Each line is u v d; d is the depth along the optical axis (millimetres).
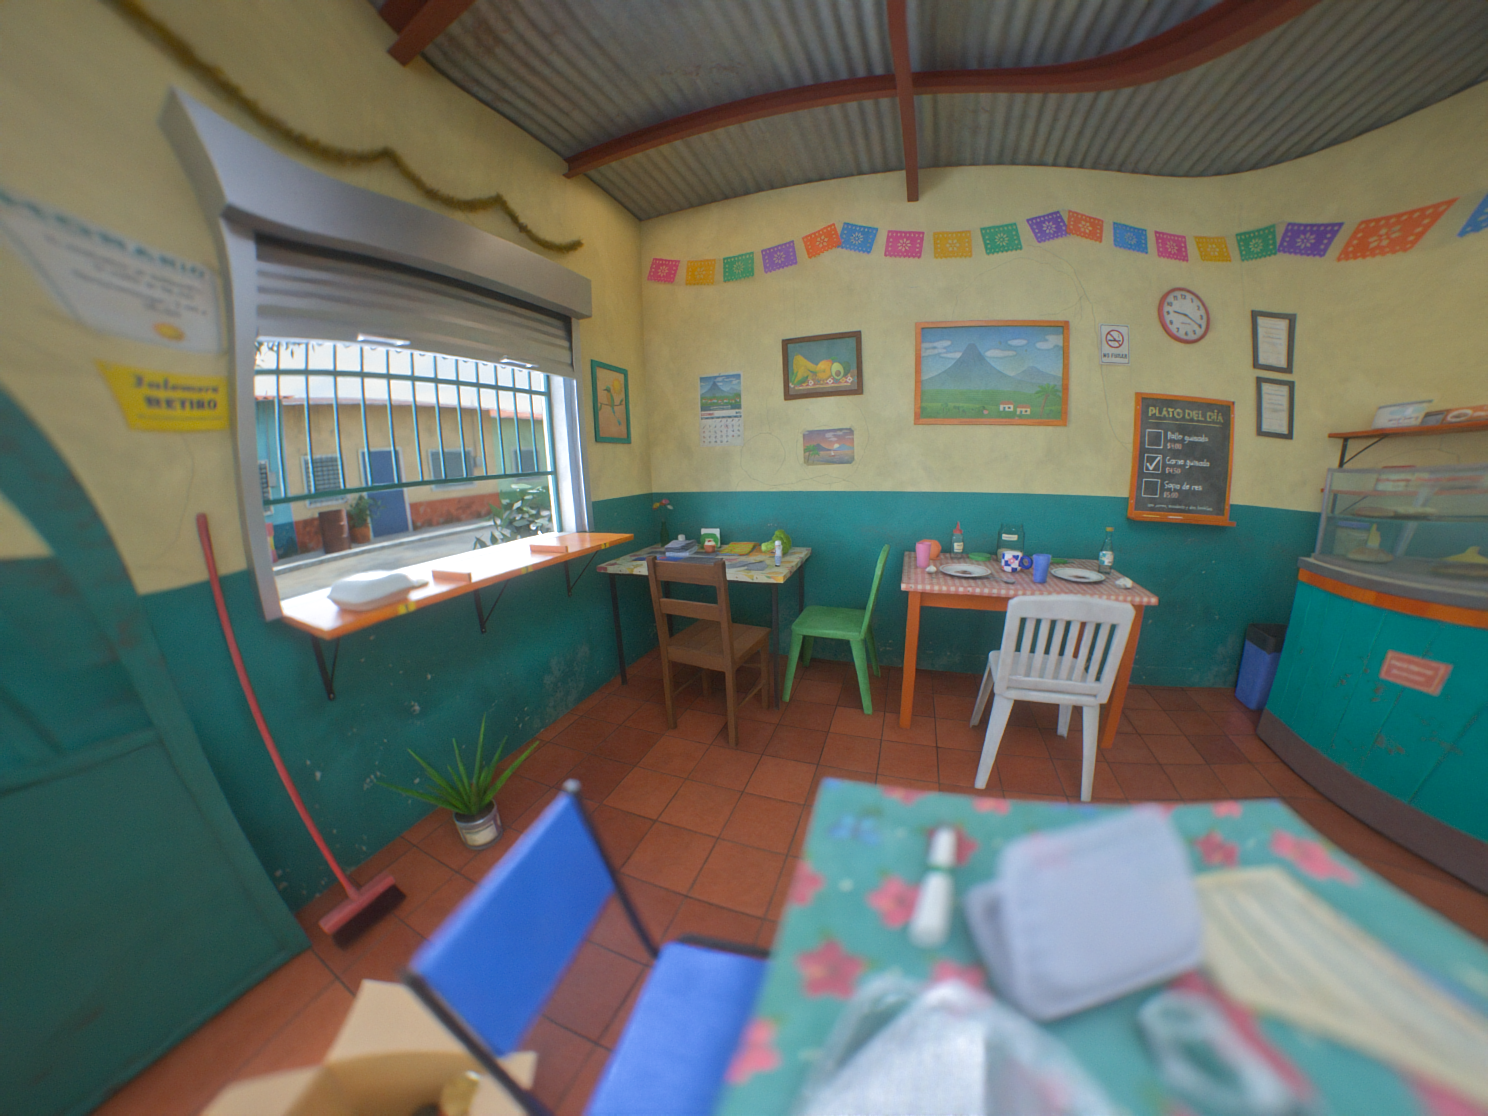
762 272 2439
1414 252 1355
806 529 2707
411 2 924
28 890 566
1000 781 1646
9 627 579
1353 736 1083
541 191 1800
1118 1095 244
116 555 571
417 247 1166
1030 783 1612
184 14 714
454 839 1384
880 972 399
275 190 721
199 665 782
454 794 1336
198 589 786
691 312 2632
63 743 616
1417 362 1408
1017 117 1476
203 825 684
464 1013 334
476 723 1735
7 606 528
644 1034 514
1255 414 1720
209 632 813
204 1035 694
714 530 2774
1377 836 1007
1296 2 946
